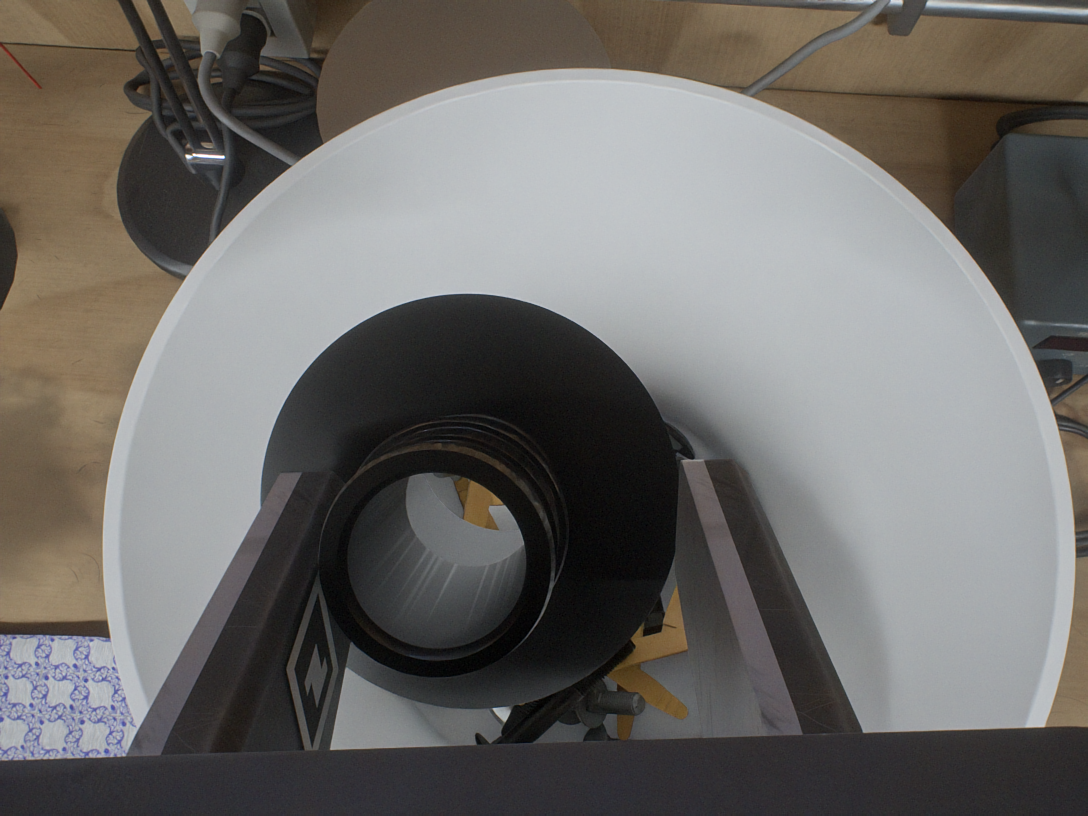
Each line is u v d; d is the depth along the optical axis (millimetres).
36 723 597
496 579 128
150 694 274
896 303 348
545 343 132
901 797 60
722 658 98
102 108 728
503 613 107
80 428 660
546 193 395
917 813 59
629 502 134
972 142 715
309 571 106
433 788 61
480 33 542
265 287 341
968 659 317
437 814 59
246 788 61
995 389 311
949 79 706
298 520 113
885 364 378
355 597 104
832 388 433
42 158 716
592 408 132
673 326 510
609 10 659
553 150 363
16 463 653
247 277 327
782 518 569
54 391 667
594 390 132
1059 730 64
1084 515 639
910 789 60
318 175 320
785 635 90
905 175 708
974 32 653
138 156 696
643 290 480
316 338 401
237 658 89
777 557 103
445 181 366
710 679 107
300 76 706
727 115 327
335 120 528
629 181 383
